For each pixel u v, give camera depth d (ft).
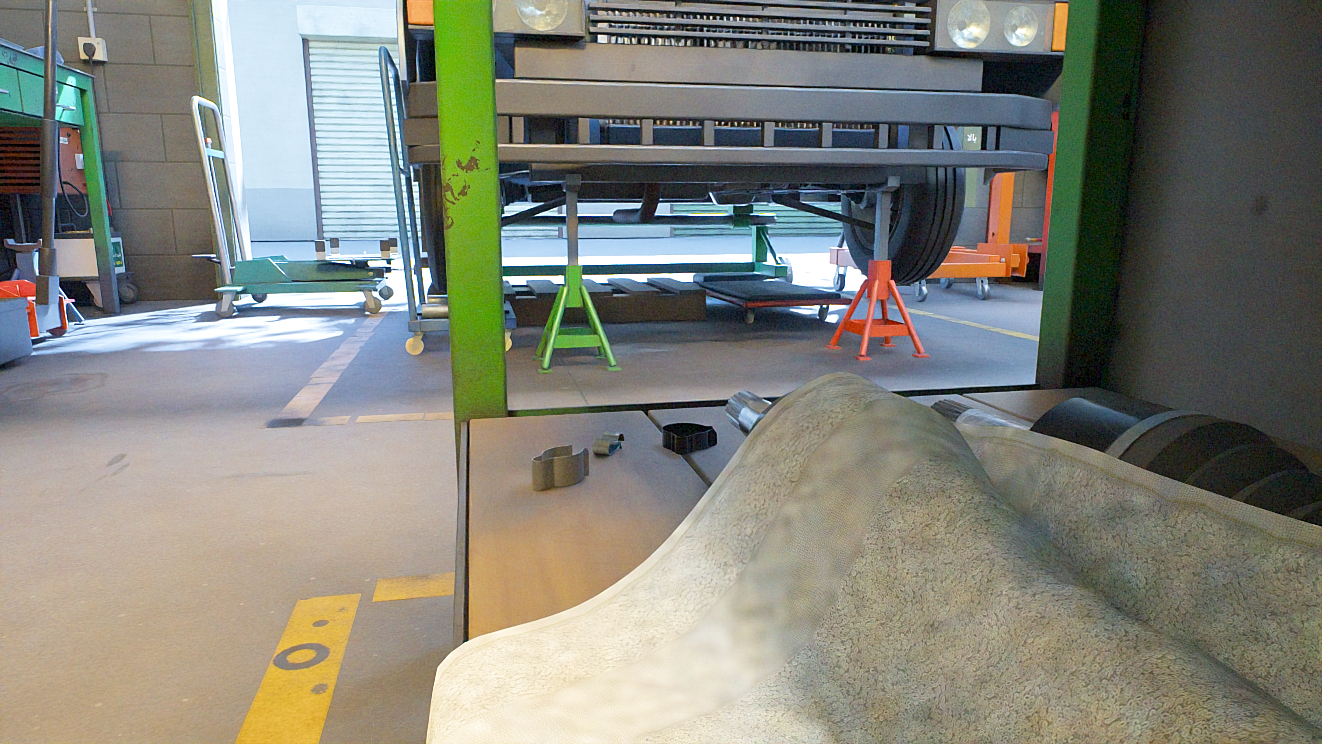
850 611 0.990
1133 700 0.679
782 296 9.507
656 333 8.978
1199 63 2.362
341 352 7.799
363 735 2.101
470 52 2.140
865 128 6.849
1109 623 0.749
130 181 12.035
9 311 6.990
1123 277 2.673
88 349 8.012
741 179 7.050
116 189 12.017
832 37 6.649
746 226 13.017
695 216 12.844
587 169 6.770
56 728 2.132
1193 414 1.140
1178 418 1.141
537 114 5.894
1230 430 1.094
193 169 12.173
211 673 2.385
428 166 7.192
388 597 2.847
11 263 11.618
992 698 0.801
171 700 2.253
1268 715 0.614
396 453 4.548
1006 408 2.402
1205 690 0.649
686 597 1.112
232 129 12.552
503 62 7.709
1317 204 2.051
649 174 6.882
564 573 1.315
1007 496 1.282
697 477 1.787
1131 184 2.624
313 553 3.220
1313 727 0.628
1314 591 0.907
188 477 4.145
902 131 6.852
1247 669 0.953
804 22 6.636
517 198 8.206
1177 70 2.436
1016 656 0.801
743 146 6.639
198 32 11.605
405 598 2.840
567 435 2.124
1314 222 2.060
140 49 11.748
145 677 2.365
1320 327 2.057
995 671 0.816
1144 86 2.557
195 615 2.728
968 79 6.711
